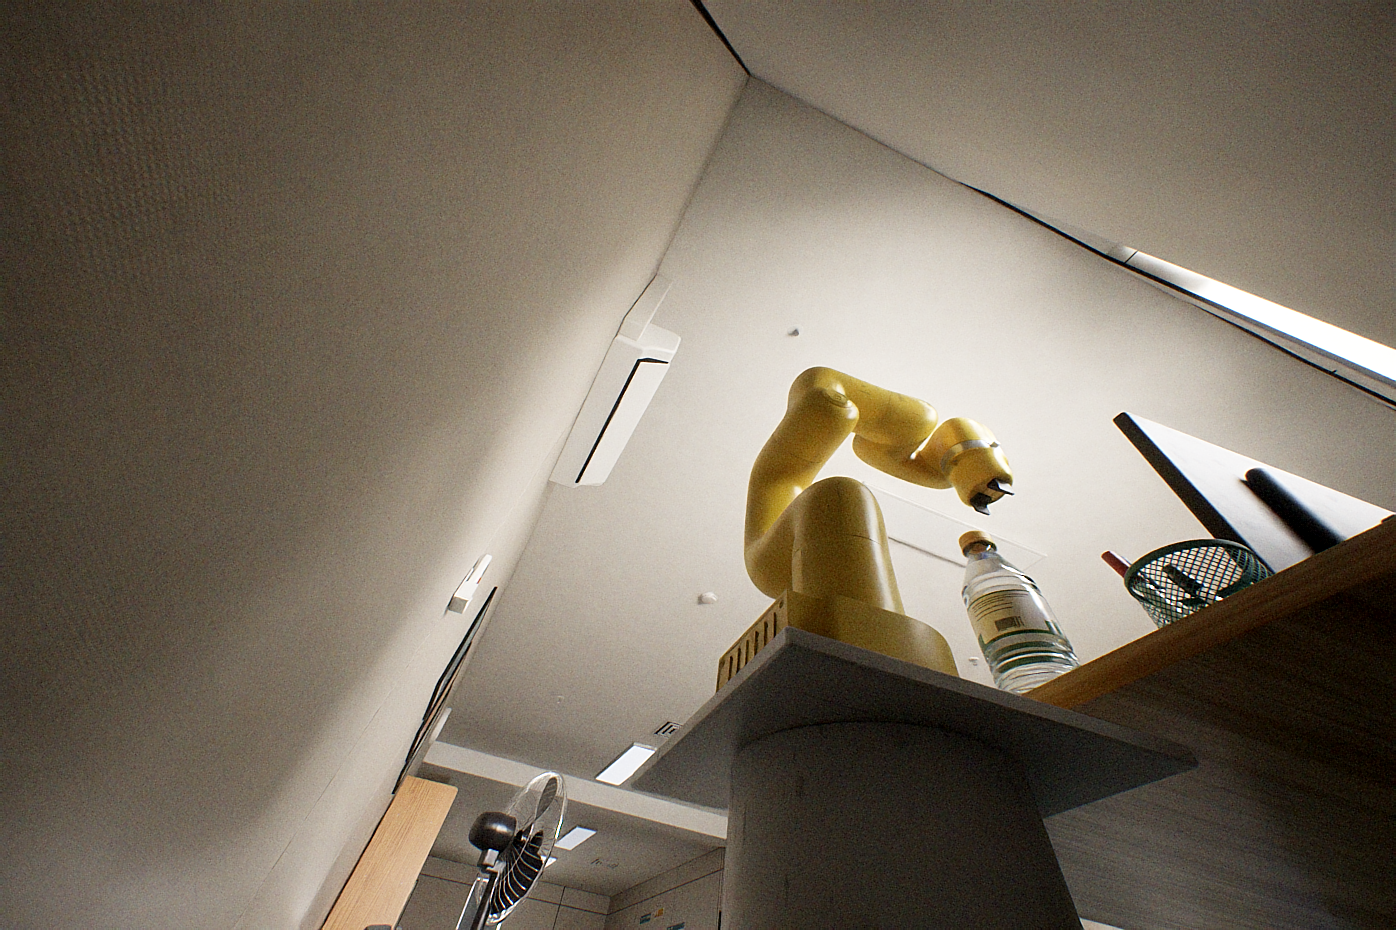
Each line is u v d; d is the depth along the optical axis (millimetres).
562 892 9461
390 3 187
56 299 133
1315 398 2368
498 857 1538
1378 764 351
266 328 208
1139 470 2704
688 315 2423
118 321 151
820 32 412
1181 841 462
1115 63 188
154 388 173
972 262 2154
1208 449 668
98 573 189
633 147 663
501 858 1522
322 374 261
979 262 2151
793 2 356
